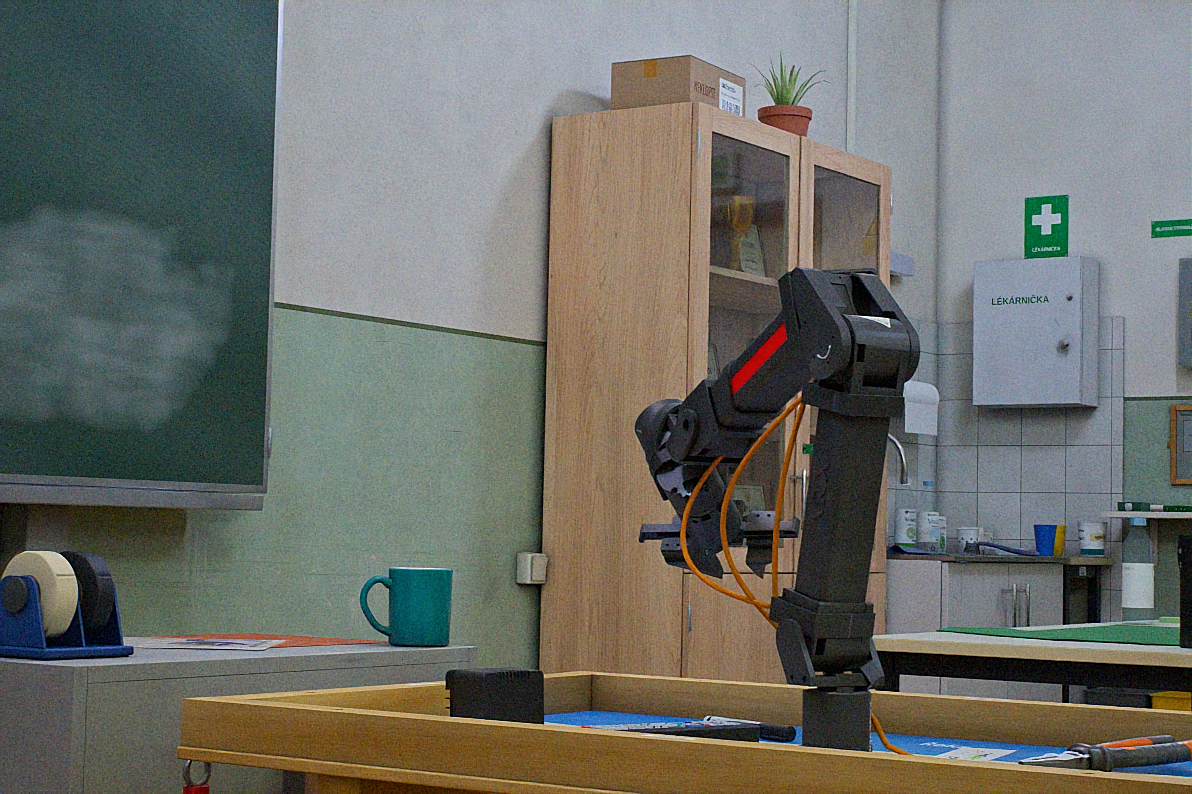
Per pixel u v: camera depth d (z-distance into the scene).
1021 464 6.847
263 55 4.235
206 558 4.259
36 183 3.752
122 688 2.187
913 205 6.930
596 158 5.155
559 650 5.116
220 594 4.290
